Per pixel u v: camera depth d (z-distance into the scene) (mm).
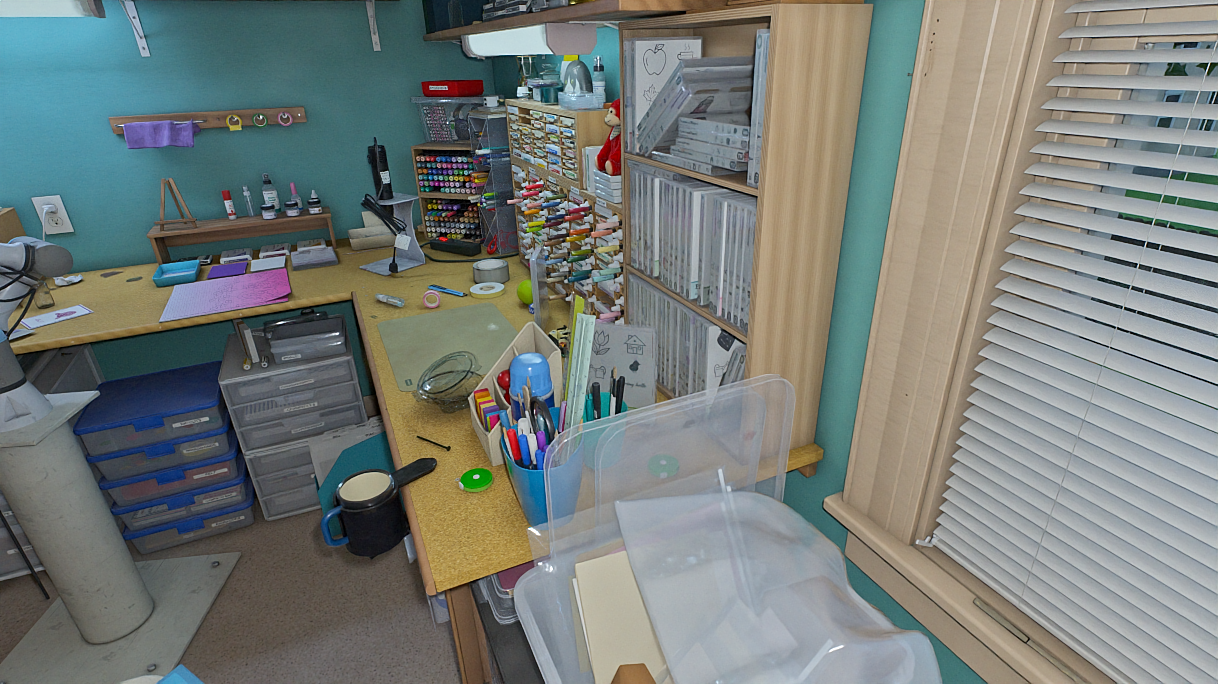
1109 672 688
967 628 788
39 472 1405
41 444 1396
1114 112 577
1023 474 740
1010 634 758
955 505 848
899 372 838
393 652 1582
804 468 1060
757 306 882
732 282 927
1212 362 565
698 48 1090
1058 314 674
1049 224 695
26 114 1835
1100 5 575
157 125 1925
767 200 819
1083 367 657
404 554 1892
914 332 803
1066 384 673
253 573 1838
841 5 754
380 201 1889
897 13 749
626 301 1280
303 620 1679
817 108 797
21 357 1877
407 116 2267
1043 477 728
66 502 1459
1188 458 585
